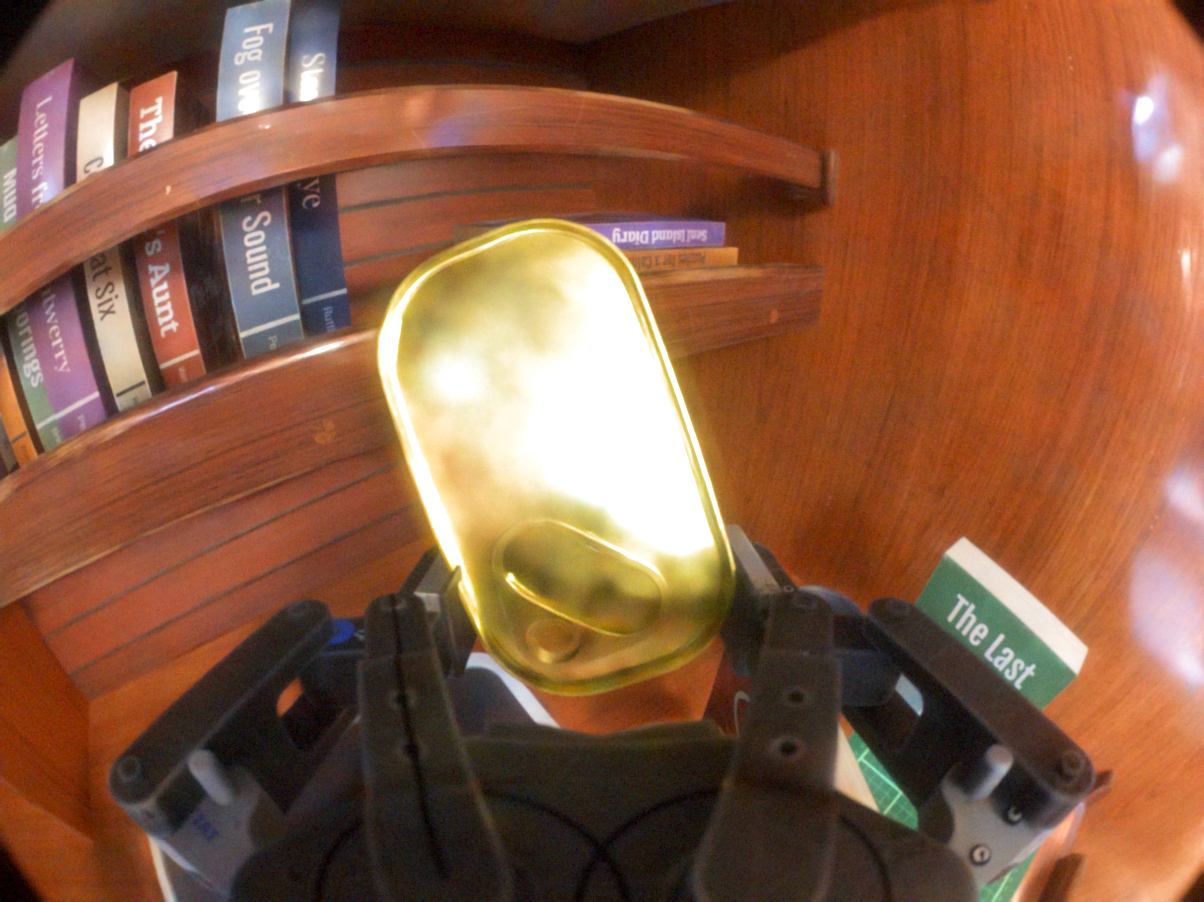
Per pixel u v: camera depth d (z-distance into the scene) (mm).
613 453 95
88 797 111
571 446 95
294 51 111
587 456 95
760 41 267
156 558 279
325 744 63
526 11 304
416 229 392
